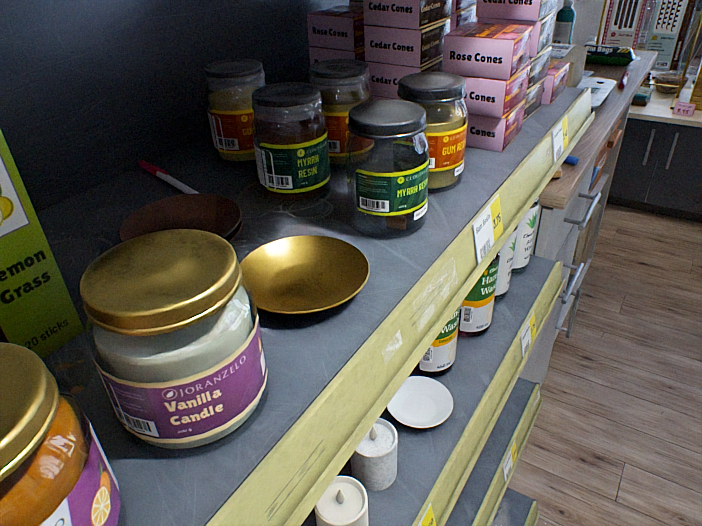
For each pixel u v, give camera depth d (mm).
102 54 542
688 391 1727
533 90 679
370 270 424
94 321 248
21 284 327
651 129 2443
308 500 297
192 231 294
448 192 530
